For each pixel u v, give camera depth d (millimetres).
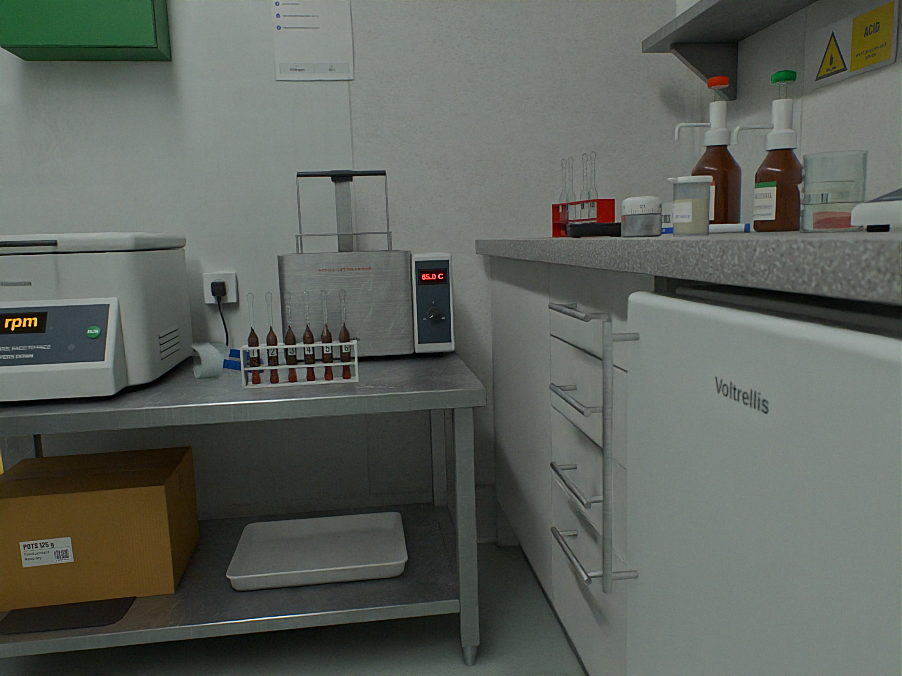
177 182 1912
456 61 1961
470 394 1409
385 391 1404
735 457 630
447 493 2120
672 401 754
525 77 1991
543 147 2026
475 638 1514
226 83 1893
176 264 1732
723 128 1441
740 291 781
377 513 1863
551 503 1447
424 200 2004
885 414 445
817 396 511
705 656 708
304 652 1601
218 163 1919
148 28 1713
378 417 2076
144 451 1780
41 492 1504
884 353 445
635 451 867
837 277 484
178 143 1899
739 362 615
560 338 1343
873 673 469
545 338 1428
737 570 637
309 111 1930
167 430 2003
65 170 1872
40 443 1882
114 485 1533
